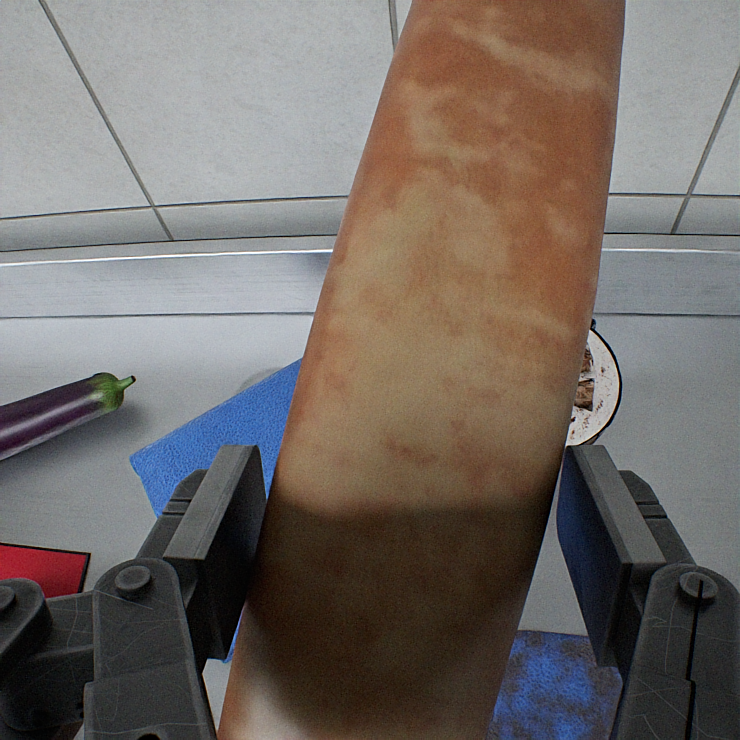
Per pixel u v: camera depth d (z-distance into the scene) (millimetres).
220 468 112
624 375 457
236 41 337
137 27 331
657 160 385
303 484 106
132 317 546
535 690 360
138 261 475
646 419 438
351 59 343
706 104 342
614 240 422
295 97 370
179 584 84
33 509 464
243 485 111
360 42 333
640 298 463
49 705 79
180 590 82
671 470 417
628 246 418
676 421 434
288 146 406
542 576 395
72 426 474
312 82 360
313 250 451
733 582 375
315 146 404
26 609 77
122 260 475
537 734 348
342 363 109
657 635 70
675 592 76
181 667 63
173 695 60
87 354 532
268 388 467
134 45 342
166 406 495
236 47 341
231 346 516
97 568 435
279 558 105
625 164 391
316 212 461
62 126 399
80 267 487
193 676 62
